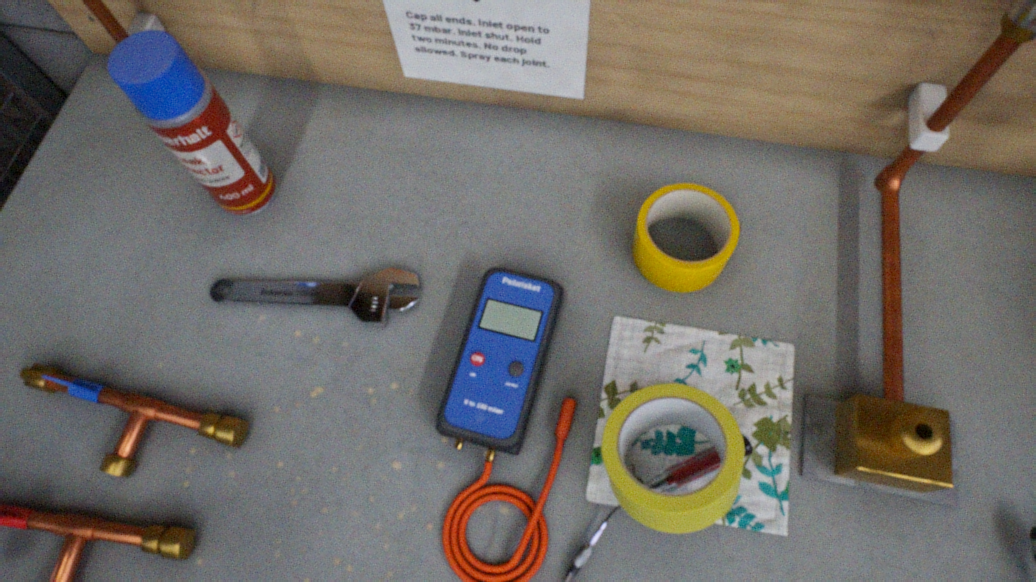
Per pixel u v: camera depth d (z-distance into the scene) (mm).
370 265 645
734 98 628
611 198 659
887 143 639
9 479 580
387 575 529
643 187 662
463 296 626
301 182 691
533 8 578
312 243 660
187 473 573
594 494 544
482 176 679
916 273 607
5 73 831
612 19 573
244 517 555
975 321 585
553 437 566
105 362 621
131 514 561
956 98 504
